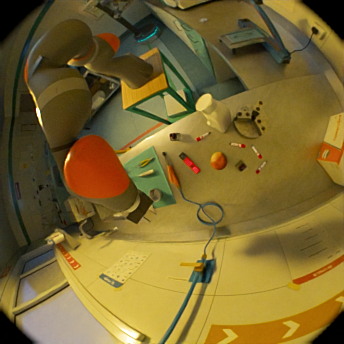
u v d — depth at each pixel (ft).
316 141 1.014
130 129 6.203
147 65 1.891
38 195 6.672
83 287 1.043
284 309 0.246
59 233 3.106
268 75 1.156
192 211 2.250
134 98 2.359
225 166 1.691
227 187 1.894
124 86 2.424
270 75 1.138
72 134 0.685
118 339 0.414
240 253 1.236
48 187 8.284
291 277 0.487
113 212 4.443
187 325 0.505
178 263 1.531
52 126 0.483
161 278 1.288
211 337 0.313
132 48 5.111
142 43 4.501
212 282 0.975
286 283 0.470
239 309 0.504
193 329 0.446
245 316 0.403
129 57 1.520
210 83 4.038
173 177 2.191
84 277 1.416
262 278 0.705
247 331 0.245
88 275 1.490
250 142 1.604
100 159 0.648
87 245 3.112
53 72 0.337
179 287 1.051
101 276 1.462
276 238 1.102
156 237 2.561
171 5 1.044
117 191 0.803
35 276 1.361
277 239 1.075
